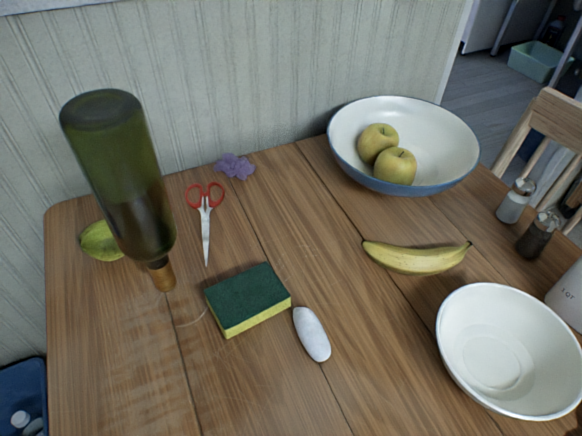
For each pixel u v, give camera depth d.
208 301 0.545
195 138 0.767
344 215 0.696
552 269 0.626
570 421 0.476
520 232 0.677
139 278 0.600
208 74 0.689
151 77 0.652
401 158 0.681
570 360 0.480
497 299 0.542
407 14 0.772
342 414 0.477
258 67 0.719
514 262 0.634
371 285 0.600
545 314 0.513
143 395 0.487
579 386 0.449
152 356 0.520
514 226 0.686
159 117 0.707
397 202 0.720
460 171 0.708
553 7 2.635
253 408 0.479
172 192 0.726
